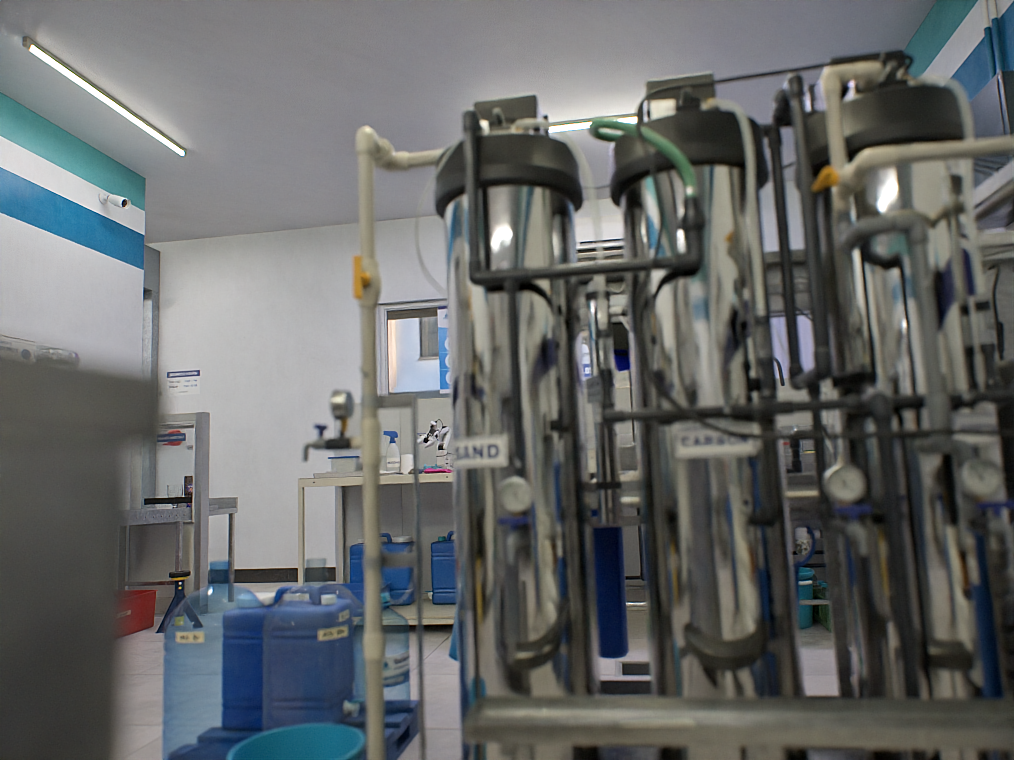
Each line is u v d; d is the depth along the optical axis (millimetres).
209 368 6017
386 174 5025
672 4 3298
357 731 1550
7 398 296
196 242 6175
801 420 3993
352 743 1557
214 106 4021
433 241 5838
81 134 4276
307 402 5845
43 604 312
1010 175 1542
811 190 1419
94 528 345
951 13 3217
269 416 5882
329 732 1596
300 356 5902
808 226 1410
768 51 3712
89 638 337
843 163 1428
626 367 2157
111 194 4575
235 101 3978
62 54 3481
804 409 1366
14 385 300
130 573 4512
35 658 306
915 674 1217
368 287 1542
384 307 5890
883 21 3496
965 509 1308
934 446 1249
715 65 3823
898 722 1171
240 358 5983
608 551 2261
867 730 1079
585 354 5590
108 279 4501
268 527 5772
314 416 5821
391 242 5893
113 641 355
